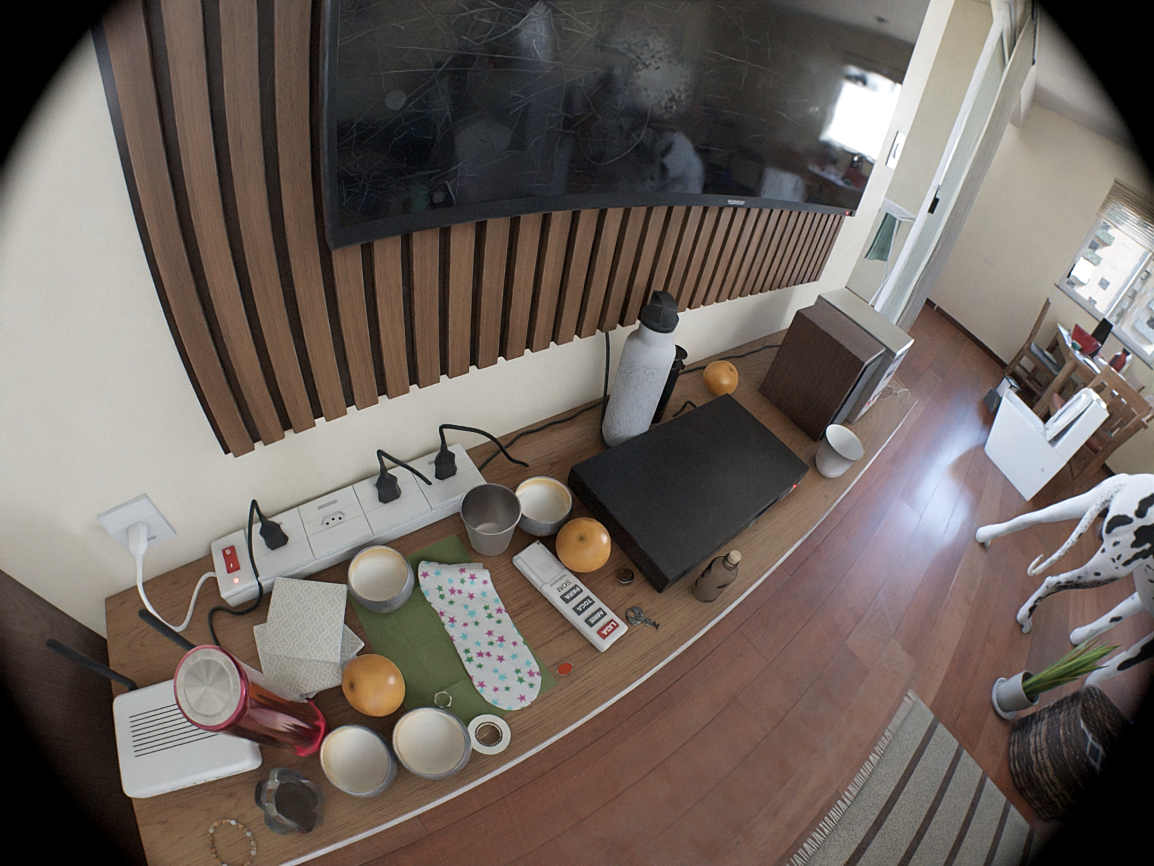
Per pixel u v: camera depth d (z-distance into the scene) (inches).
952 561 53.66
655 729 35.60
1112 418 54.12
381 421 21.98
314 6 7.71
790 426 34.28
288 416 17.40
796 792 30.90
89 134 6.06
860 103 20.16
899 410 39.74
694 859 26.30
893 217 79.45
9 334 6.95
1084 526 34.88
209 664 8.63
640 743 34.49
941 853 23.48
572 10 9.58
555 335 24.62
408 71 8.77
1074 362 69.28
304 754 12.74
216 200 9.75
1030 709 34.82
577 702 18.22
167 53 5.86
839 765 32.71
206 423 15.15
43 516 10.50
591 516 25.68
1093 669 24.90
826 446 29.52
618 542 24.05
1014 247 102.45
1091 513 34.40
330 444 20.69
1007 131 86.04
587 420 30.99
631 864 25.89
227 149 9.22
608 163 14.80
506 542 22.28
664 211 22.39
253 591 17.76
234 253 11.64
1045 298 98.29
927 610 47.08
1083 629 40.68
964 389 97.19
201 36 6.15
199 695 7.94
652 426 31.60
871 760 32.73
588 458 26.03
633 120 13.91
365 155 9.85
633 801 30.35
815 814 29.00
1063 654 40.90
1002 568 53.55
